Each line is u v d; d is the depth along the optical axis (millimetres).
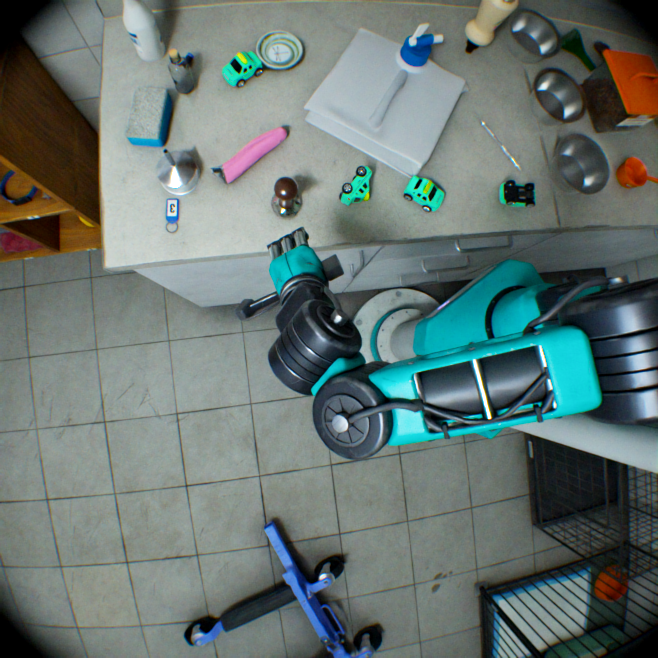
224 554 1544
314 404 338
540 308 632
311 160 760
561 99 839
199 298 1285
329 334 338
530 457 1735
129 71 724
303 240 486
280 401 1609
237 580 1543
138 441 1529
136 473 1520
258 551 1562
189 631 1460
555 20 864
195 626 1452
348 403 318
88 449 1500
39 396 1486
